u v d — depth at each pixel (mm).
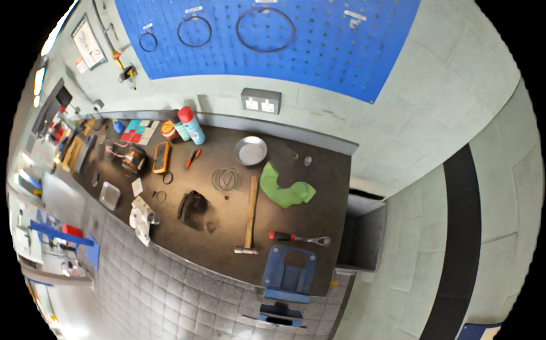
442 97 337
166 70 530
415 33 208
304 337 1221
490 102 164
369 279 1097
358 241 1462
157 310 1239
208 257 696
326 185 812
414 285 585
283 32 355
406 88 403
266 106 656
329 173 832
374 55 334
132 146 743
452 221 472
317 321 1290
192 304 1326
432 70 280
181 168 838
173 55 455
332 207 777
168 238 715
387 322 624
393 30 229
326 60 414
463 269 296
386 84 433
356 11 227
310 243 724
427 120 468
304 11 274
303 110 693
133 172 775
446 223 515
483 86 152
